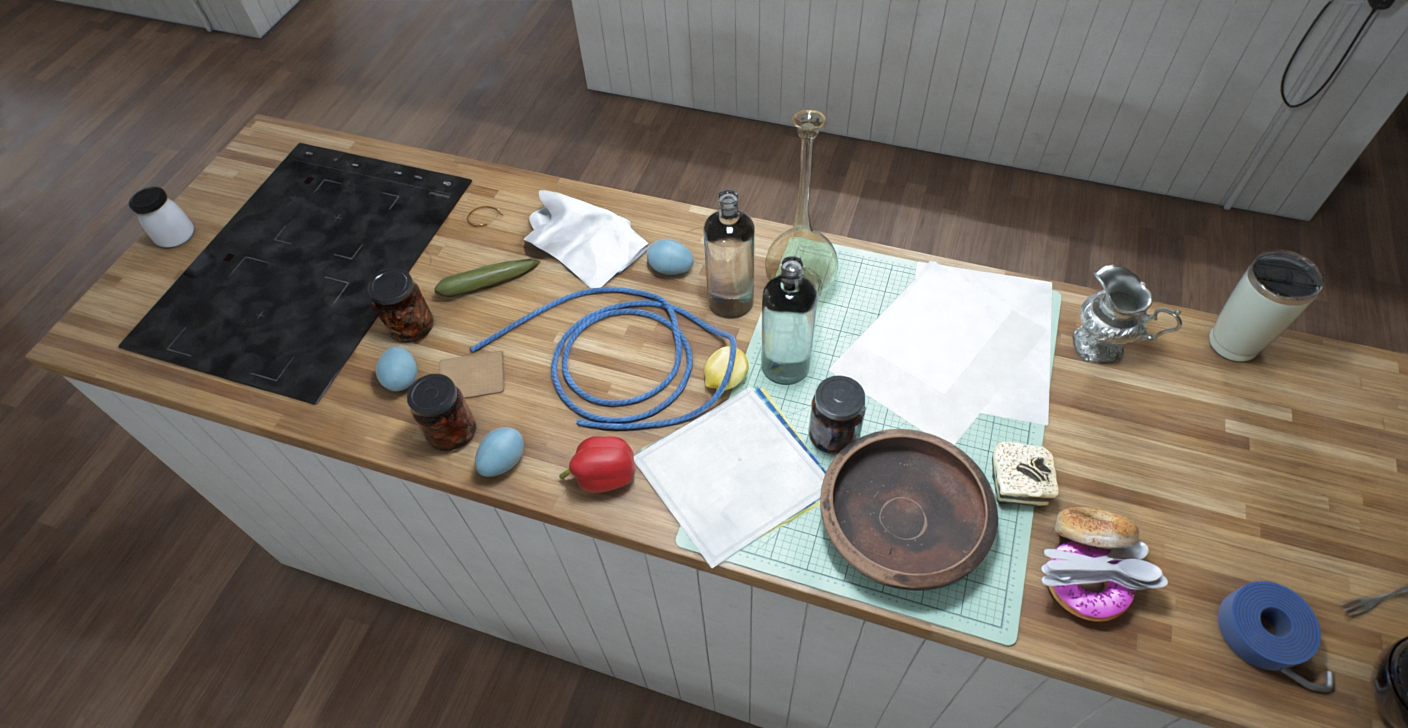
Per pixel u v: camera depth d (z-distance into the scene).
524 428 1.283
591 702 1.933
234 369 1.364
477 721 1.919
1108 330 1.241
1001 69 2.600
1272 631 1.067
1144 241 2.658
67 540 2.219
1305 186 2.584
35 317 2.665
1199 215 2.711
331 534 1.745
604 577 1.386
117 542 2.210
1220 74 2.398
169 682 1.997
